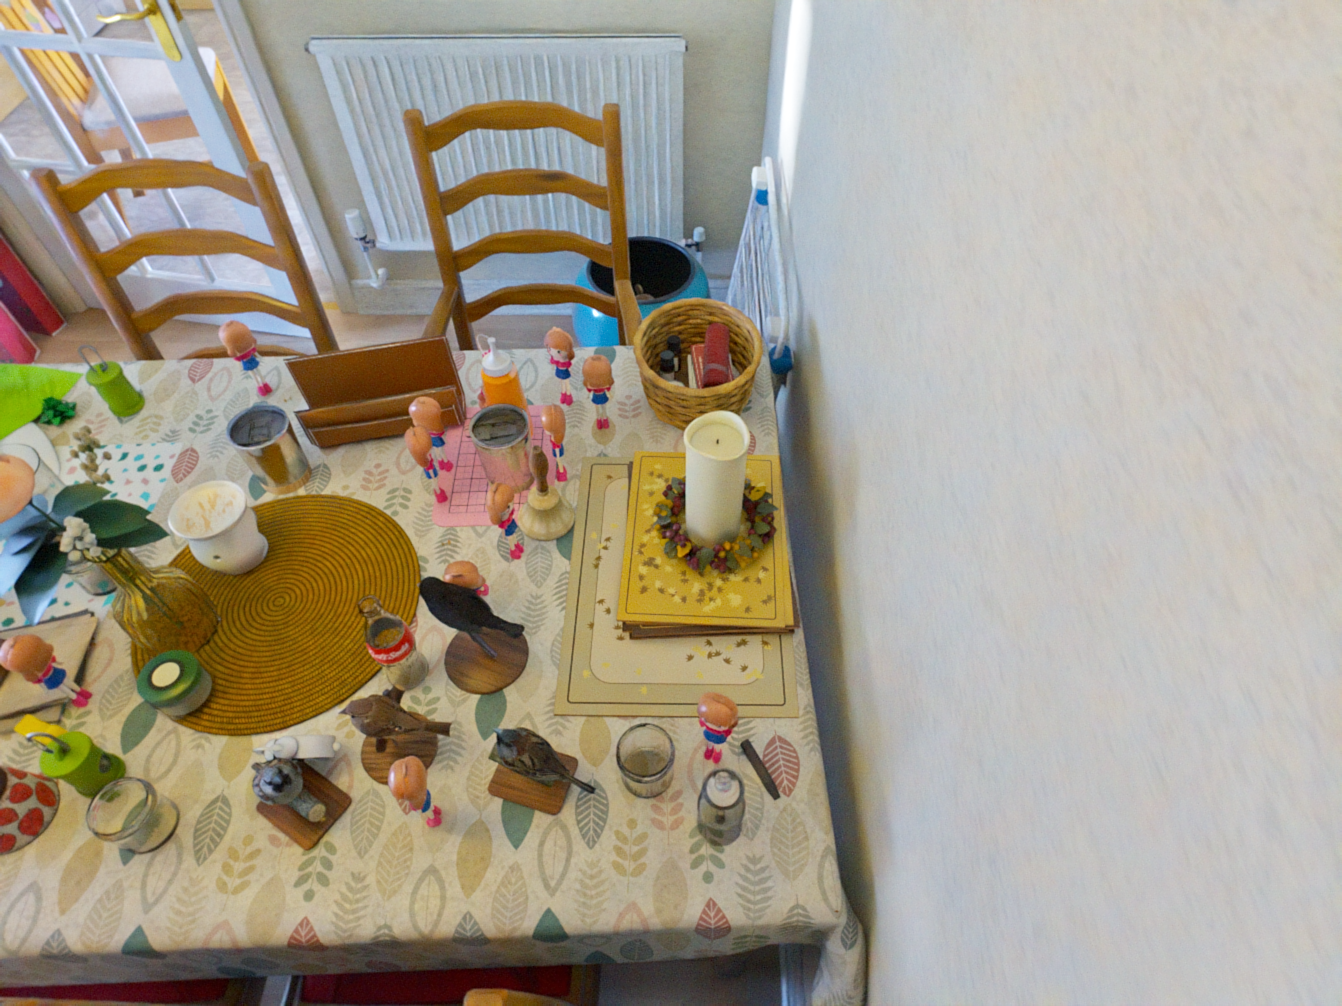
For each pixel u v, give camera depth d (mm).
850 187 1031
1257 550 294
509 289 1749
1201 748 326
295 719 992
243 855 898
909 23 760
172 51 1913
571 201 2293
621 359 1387
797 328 1517
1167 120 351
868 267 927
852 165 1019
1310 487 269
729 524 1066
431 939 856
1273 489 286
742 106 2153
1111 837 394
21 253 2526
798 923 860
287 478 1192
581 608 1084
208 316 2622
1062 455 447
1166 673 349
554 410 1111
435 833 911
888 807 824
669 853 895
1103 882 401
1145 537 366
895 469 803
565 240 1665
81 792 943
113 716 1002
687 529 1110
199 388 1355
